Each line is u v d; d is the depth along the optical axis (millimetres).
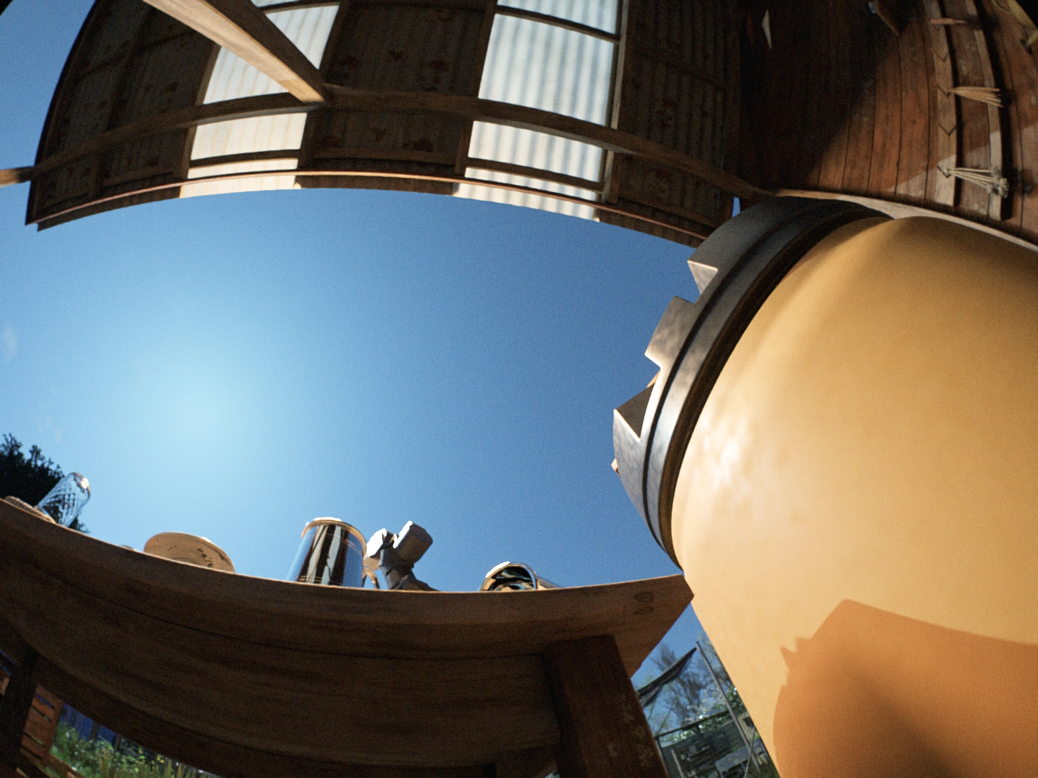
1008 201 326
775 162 1359
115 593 221
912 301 243
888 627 185
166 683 190
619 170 1388
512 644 311
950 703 93
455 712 260
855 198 903
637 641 356
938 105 436
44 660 316
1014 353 128
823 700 224
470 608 294
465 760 551
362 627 269
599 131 1215
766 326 436
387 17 1052
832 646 235
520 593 316
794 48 994
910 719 122
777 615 317
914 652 150
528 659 319
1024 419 111
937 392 199
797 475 327
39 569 188
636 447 681
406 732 235
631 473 733
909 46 412
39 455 8068
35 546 177
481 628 289
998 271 156
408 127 1283
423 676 286
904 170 713
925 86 453
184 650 227
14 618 117
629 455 722
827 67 864
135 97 831
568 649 312
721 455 452
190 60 864
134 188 954
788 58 1056
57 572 198
